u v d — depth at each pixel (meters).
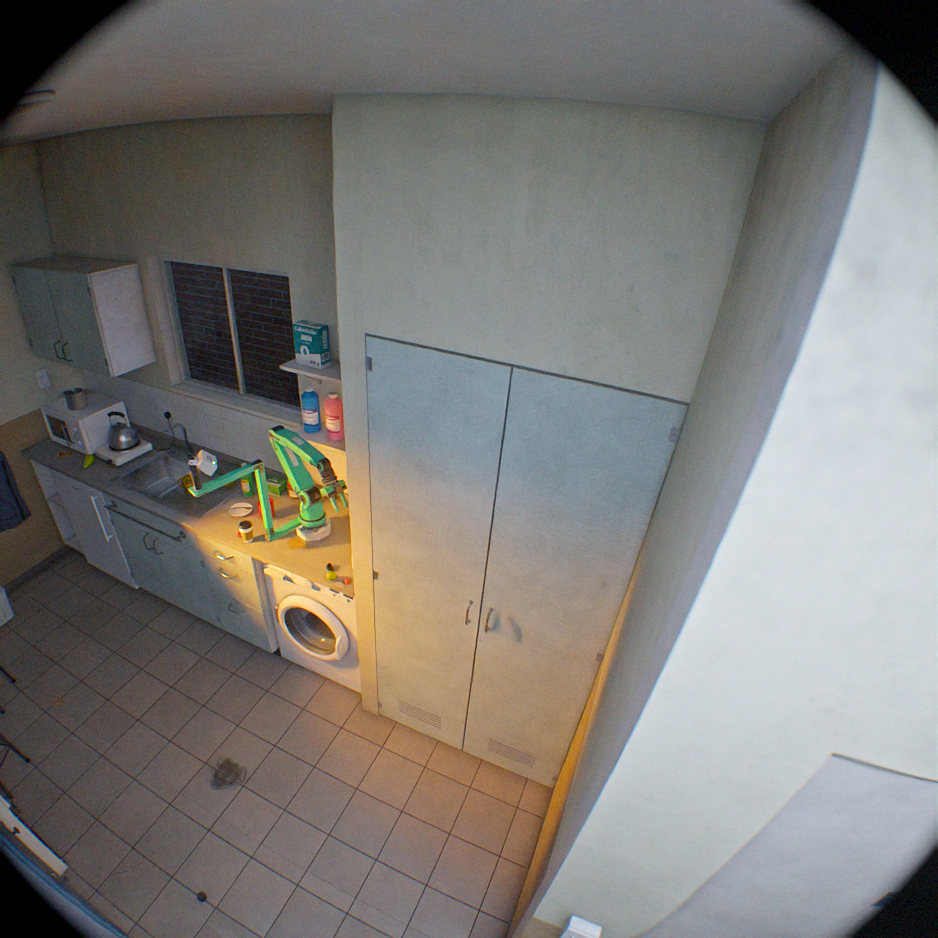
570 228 1.243
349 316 1.613
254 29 0.587
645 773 0.704
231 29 0.579
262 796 2.331
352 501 2.017
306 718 2.709
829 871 0.756
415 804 2.377
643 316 1.277
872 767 0.620
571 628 1.891
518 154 1.202
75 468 2.944
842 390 0.385
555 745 2.280
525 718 2.265
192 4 0.445
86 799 2.177
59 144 2.472
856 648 0.484
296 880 2.036
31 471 3.163
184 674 2.855
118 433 2.996
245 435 2.965
